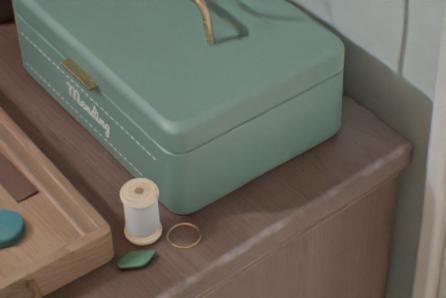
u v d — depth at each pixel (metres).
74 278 0.855
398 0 0.936
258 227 0.890
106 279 0.858
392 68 0.980
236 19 0.930
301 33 0.915
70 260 0.842
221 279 0.878
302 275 0.972
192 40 0.912
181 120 0.847
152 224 0.871
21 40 0.998
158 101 0.863
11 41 1.058
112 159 0.947
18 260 0.865
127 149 0.913
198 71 0.886
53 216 0.895
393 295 1.135
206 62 0.893
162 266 0.865
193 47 0.906
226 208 0.905
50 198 0.908
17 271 0.825
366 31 0.986
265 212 0.901
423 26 0.926
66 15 0.939
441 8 0.900
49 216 0.895
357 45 1.004
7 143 0.948
